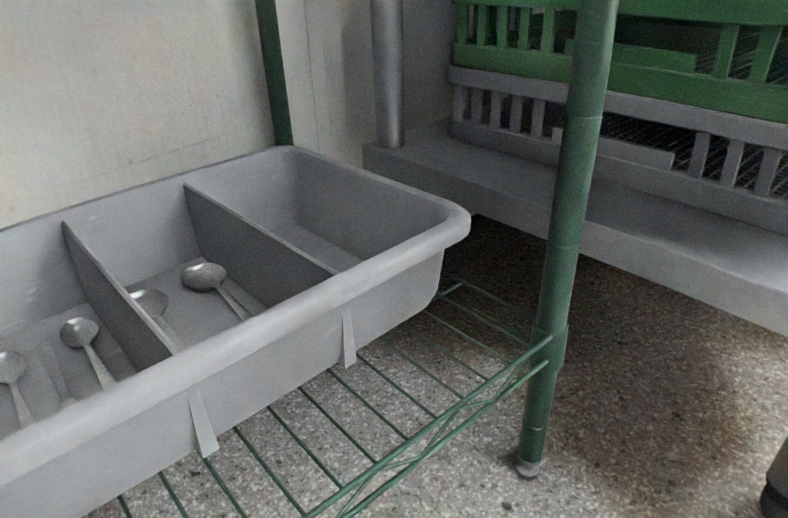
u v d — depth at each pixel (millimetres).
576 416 614
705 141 493
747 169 570
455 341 741
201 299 506
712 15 446
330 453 585
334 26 733
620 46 526
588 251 522
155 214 536
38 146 552
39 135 549
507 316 786
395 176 716
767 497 479
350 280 356
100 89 572
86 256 428
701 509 498
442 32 867
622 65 530
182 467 578
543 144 636
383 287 407
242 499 540
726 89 462
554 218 396
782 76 525
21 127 535
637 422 600
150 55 593
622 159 567
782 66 570
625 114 542
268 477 562
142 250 536
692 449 560
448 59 899
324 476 560
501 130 678
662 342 718
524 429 513
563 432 595
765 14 417
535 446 513
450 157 684
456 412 381
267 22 618
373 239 536
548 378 468
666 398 629
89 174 598
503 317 784
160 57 601
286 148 609
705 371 663
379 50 667
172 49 606
